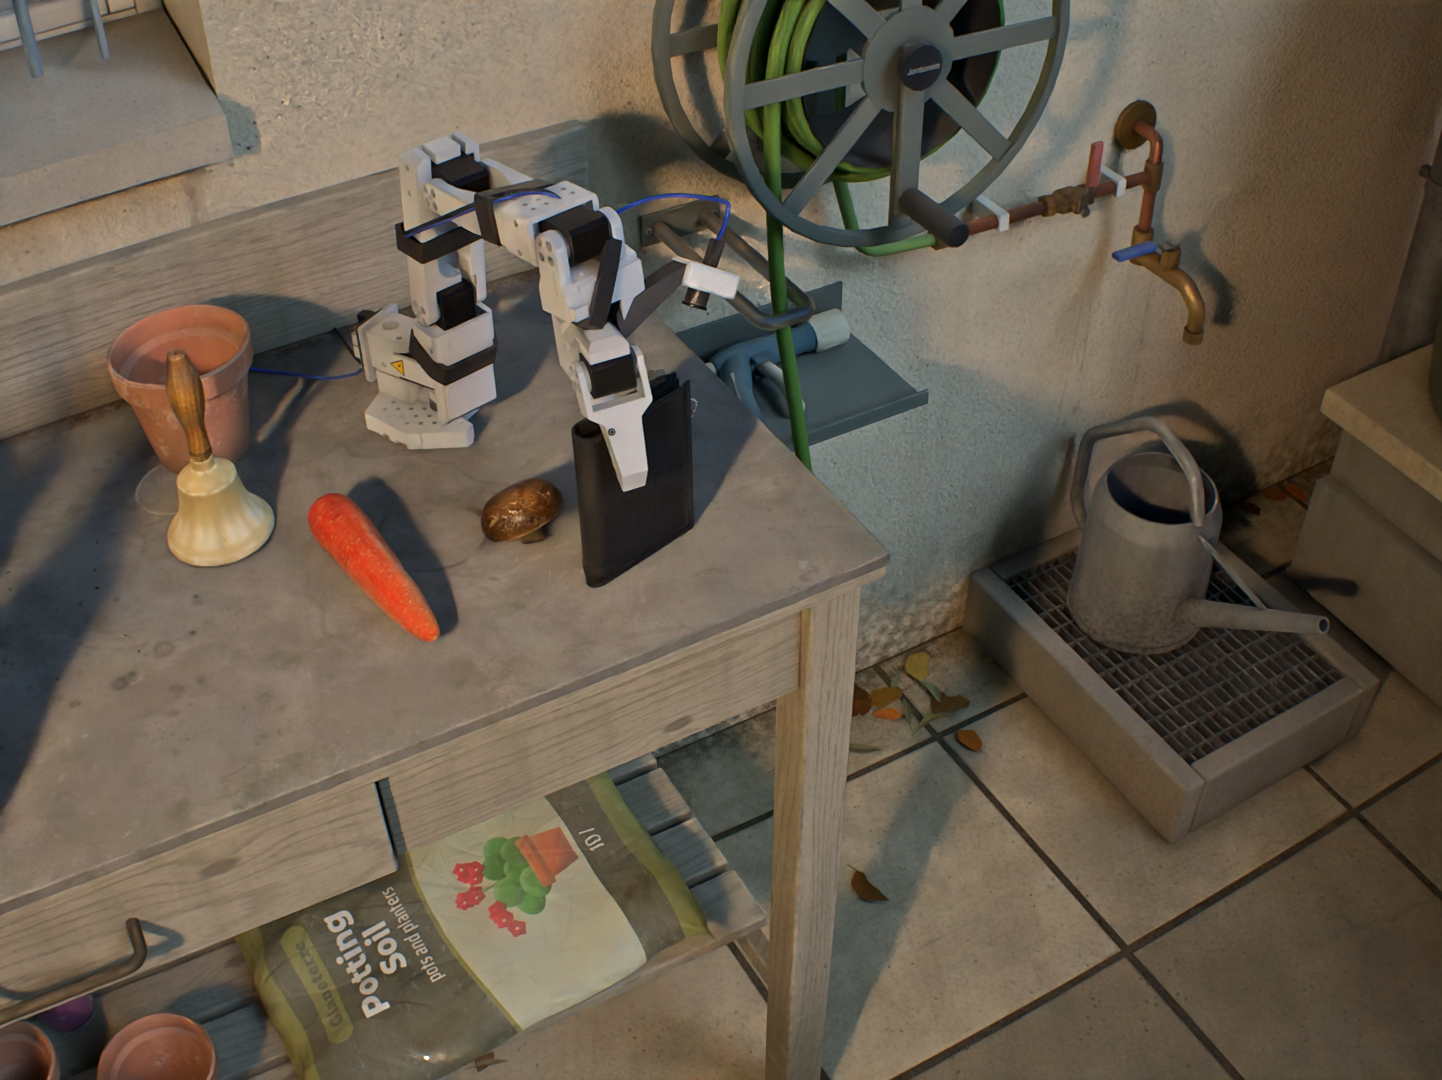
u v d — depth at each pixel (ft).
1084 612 6.656
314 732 3.141
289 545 3.597
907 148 4.399
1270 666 6.556
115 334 3.952
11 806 2.984
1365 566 6.894
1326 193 6.741
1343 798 6.360
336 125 4.228
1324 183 6.690
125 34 4.253
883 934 5.933
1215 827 6.271
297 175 4.258
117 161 3.807
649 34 4.559
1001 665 7.000
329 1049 4.526
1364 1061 5.373
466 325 3.631
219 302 4.060
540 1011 4.632
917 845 6.265
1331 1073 5.345
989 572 6.994
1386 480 6.690
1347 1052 5.408
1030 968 5.781
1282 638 6.662
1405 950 5.740
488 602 3.435
